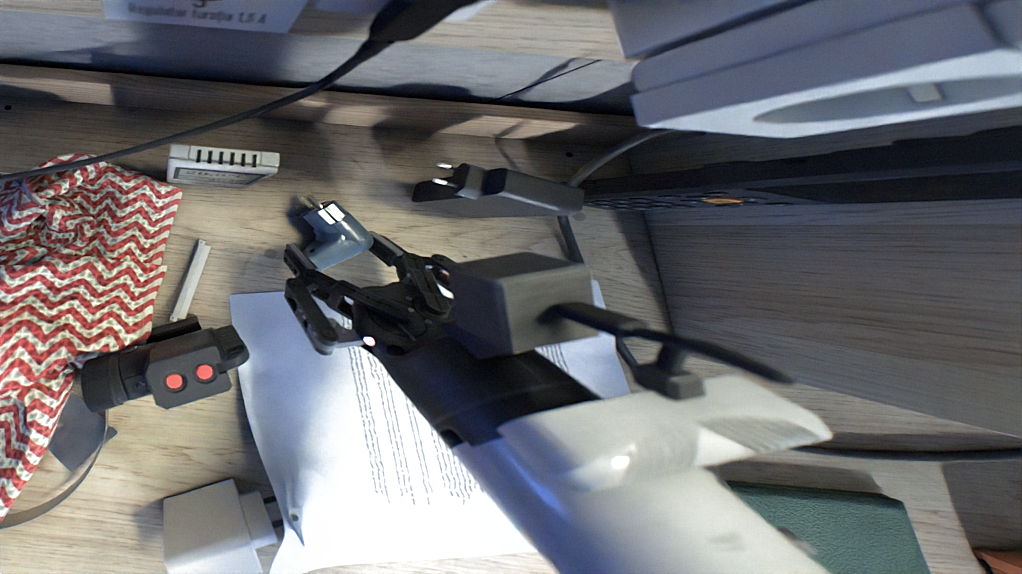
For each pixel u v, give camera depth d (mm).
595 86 253
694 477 107
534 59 225
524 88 268
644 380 106
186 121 322
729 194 218
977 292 177
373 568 231
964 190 163
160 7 134
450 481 246
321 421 254
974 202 181
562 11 162
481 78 256
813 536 236
